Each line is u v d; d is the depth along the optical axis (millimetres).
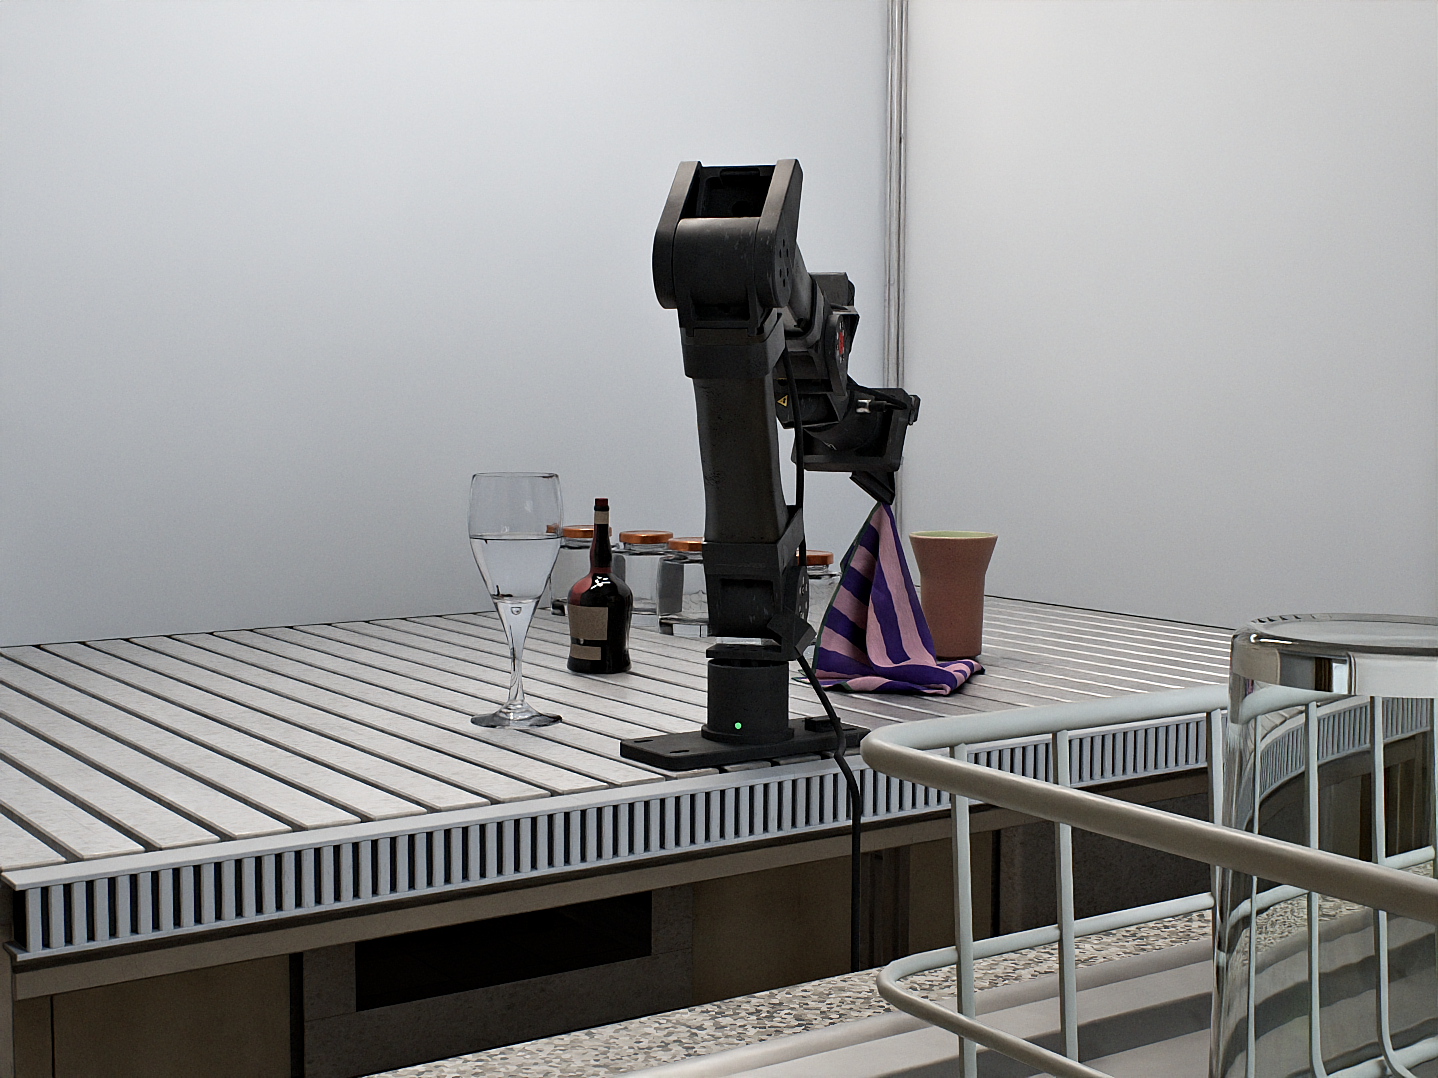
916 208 2573
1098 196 2303
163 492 2057
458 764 1388
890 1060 548
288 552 2143
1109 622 2221
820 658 1772
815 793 1389
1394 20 1959
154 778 1335
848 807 1411
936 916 3087
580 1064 550
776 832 1370
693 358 1347
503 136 2260
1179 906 452
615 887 1343
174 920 1124
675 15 2385
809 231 2526
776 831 1371
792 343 1518
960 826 413
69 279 1986
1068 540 2368
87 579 2017
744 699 1418
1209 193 2164
